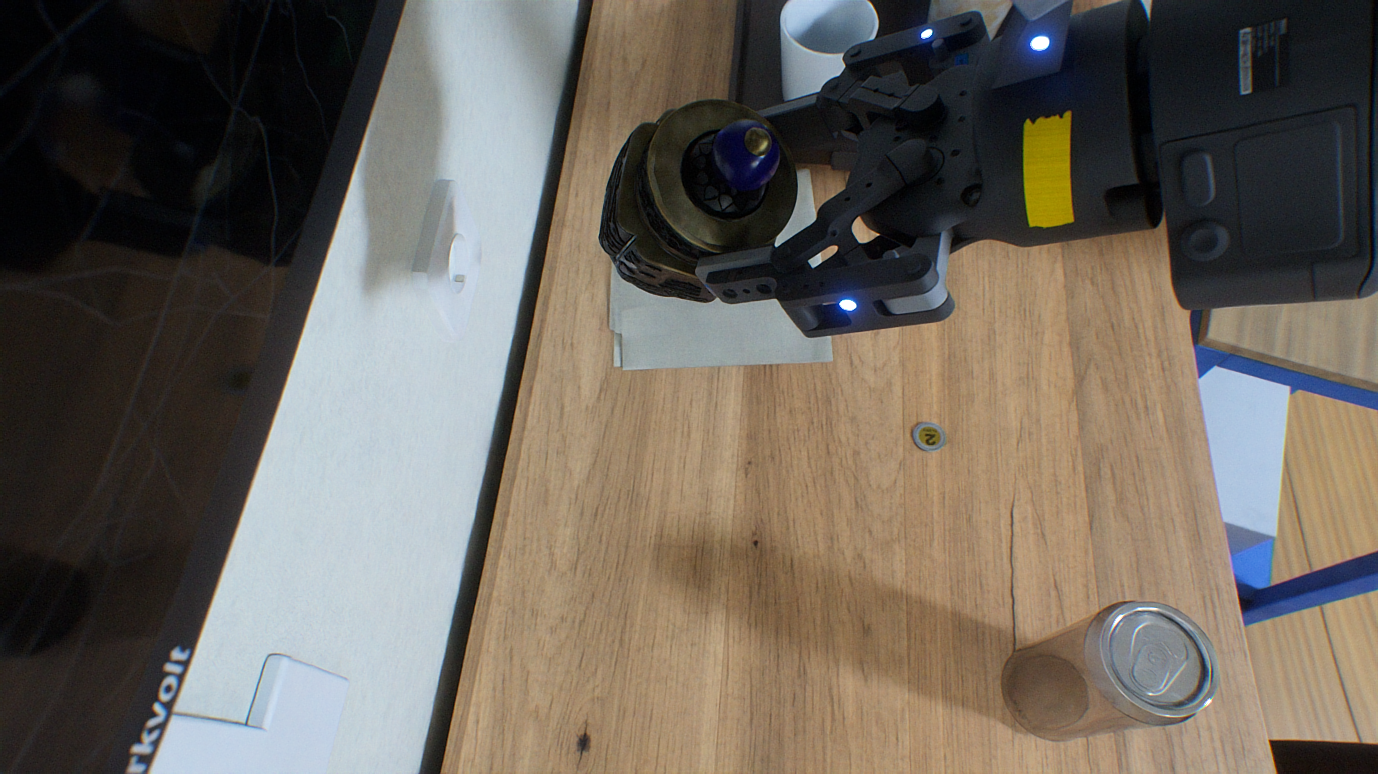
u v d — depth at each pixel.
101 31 0.167
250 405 0.225
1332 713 1.357
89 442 0.170
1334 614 1.417
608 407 0.734
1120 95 0.271
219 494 0.215
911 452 0.720
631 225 0.376
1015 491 0.707
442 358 0.597
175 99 0.187
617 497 0.701
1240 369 0.812
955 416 0.734
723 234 0.361
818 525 0.693
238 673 0.377
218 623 0.359
